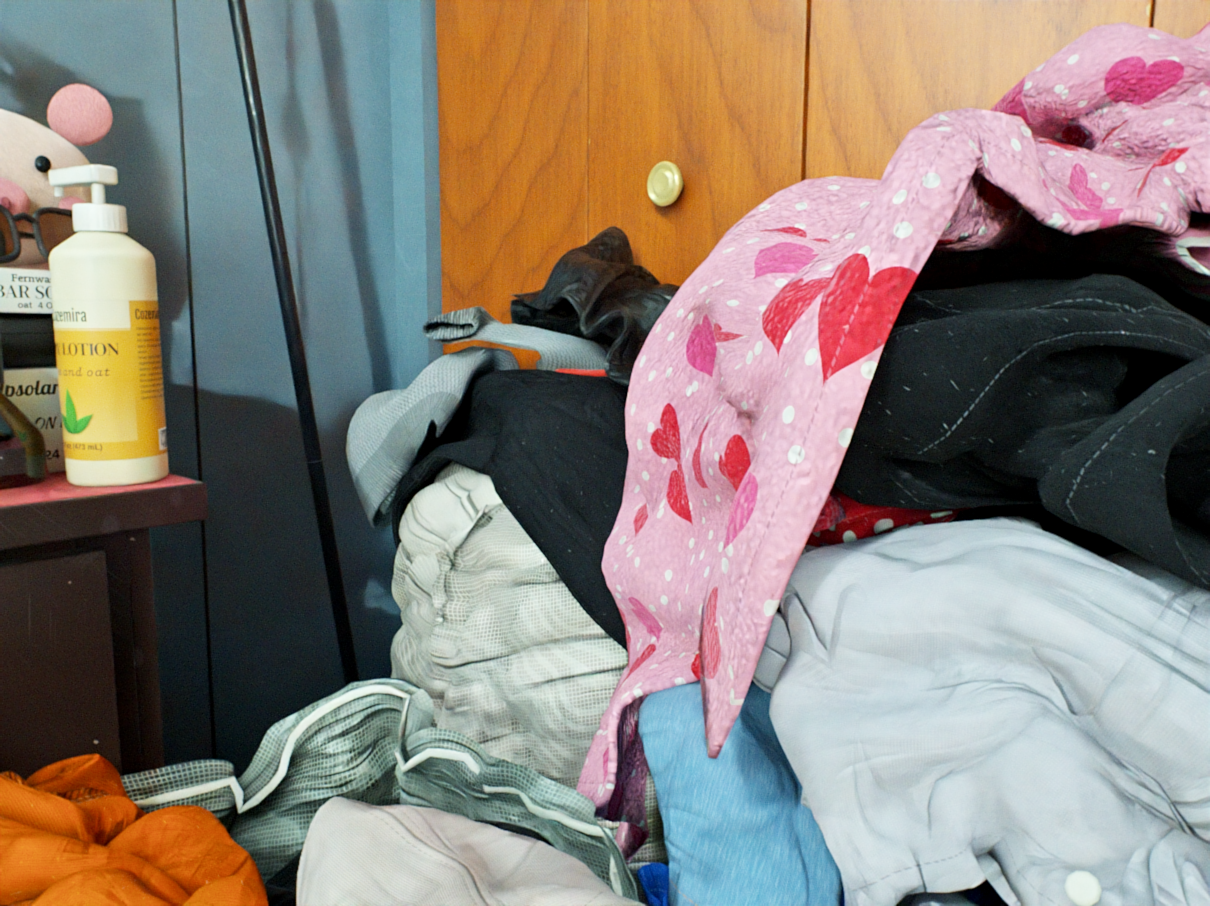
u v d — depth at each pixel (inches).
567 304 39.95
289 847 24.83
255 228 51.51
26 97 43.70
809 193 19.66
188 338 49.77
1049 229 20.62
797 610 14.96
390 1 55.10
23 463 25.96
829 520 18.26
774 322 15.40
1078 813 12.08
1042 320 13.30
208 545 51.70
